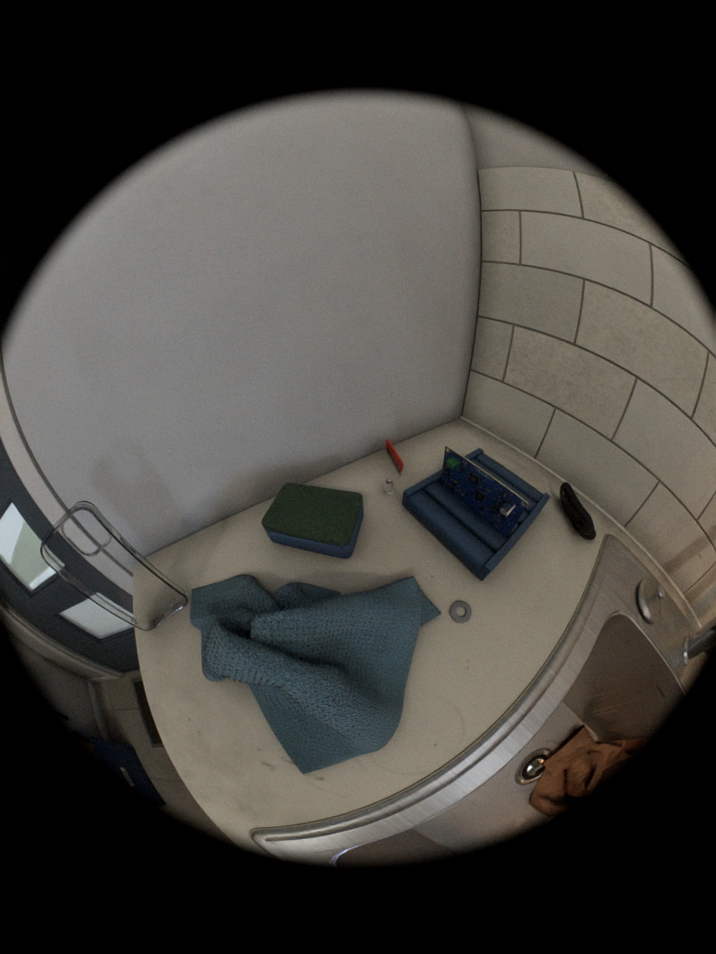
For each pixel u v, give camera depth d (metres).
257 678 0.101
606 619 0.126
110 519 0.160
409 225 0.163
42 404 0.057
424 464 0.327
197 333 0.142
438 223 0.171
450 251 0.207
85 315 0.059
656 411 0.119
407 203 0.140
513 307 0.241
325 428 0.280
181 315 0.124
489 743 0.078
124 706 0.331
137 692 0.447
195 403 0.175
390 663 0.141
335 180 0.097
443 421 0.413
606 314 0.130
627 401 0.157
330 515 0.222
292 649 0.118
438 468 0.320
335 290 0.185
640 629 0.094
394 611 0.157
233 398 0.196
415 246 0.186
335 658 0.135
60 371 0.063
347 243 0.156
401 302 0.229
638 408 0.144
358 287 0.194
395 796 0.054
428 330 0.275
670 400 0.093
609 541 0.191
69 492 0.111
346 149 0.065
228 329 0.156
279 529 0.211
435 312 0.262
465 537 0.207
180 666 0.124
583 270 0.119
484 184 0.120
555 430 0.275
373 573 0.209
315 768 0.073
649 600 0.105
